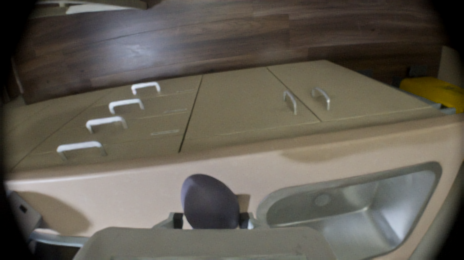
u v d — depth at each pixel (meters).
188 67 1.097
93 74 1.071
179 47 1.047
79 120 0.641
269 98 0.612
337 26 1.044
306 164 0.337
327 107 0.496
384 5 0.998
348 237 0.561
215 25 1.010
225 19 1.000
